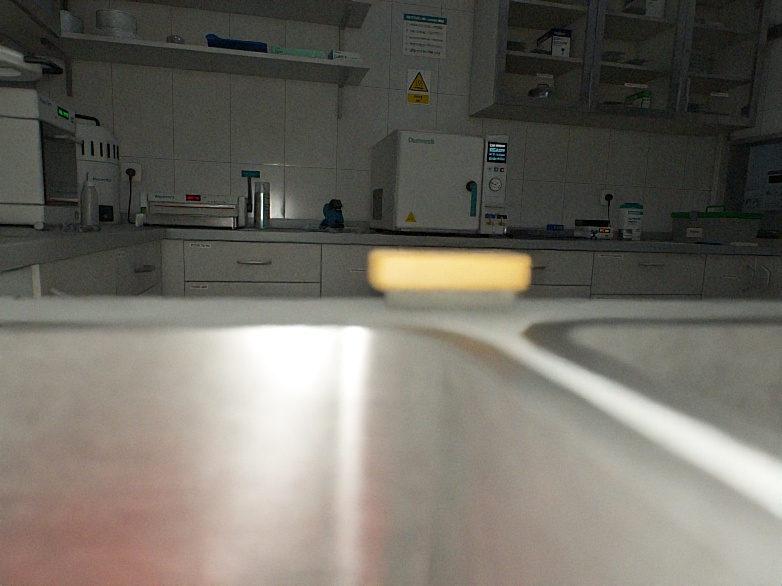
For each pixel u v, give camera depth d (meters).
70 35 1.976
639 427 0.134
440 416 0.223
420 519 0.234
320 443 0.248
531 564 0.145
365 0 2.189
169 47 2.055
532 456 0.149
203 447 0.236
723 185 2.934
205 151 2.418
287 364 0.241
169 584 0.237
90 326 0.228
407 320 0.275
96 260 1.185
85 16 2.236
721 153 2.936
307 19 2.394
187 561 0.238
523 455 0.154
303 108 2.484
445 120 2.641
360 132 2.558
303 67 2.253
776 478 0.111
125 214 2.364
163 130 2.366
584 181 2.858
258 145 2.464
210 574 0.241
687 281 2.385
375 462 0.248
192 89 2.368
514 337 0.243
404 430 0.241
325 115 2.511
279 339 0.239
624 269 2.304
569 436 0.132
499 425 0.170
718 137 2.997
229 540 0.242
